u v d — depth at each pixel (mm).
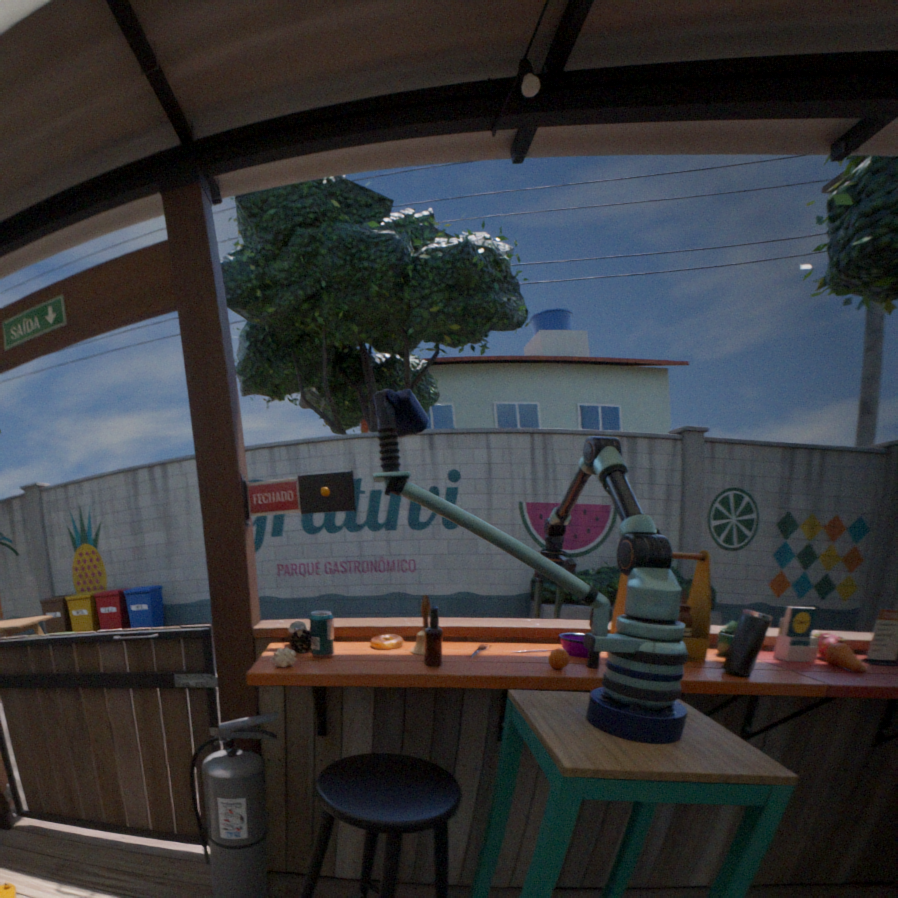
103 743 1985
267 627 1463
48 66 684
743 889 419
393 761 1039
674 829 1102
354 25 572
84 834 2222
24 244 1337
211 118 928
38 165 1070
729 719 936
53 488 7134
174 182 1022
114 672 1829
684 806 1069
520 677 886
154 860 1967
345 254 4701
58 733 2064
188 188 1021
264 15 568
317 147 886
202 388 1275
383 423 620
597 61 497
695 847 1078
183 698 1768
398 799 883
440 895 981
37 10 524
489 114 655
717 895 454
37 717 2081
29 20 544
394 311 5131
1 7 511
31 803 2295
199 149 971
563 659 868
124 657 1806
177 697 1777
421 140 927
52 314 1382
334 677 1059
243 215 4860
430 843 1497
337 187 4295
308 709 1519
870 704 686
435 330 4856
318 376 7595
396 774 981
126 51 672
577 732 614
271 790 1670
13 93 750
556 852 563
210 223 1101
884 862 731
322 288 5330
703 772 426
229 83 780
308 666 1140
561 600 959
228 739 1425
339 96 796
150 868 1915
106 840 2155
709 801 429
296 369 7024
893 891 702
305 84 772
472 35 527
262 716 1399
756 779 385
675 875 1133
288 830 1700
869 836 749
